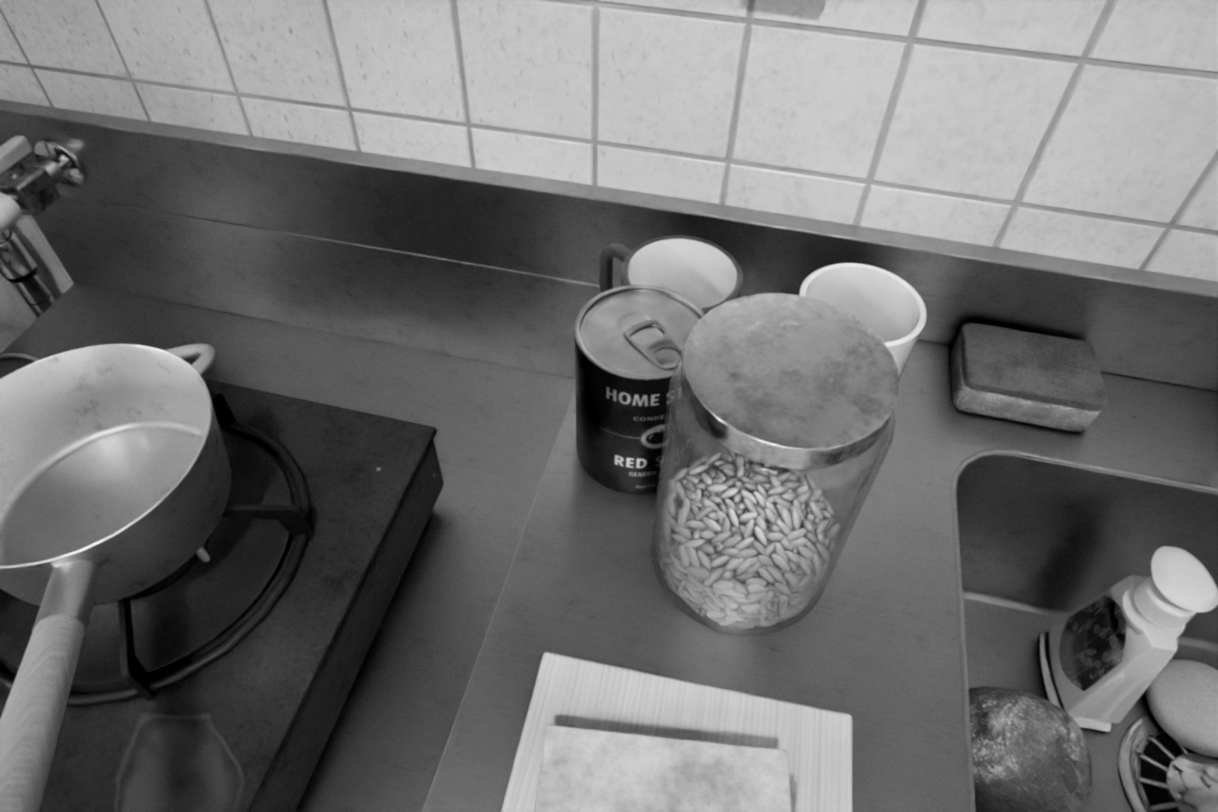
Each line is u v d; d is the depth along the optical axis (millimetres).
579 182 612
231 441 577
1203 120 468
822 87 511
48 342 782
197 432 528
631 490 517
